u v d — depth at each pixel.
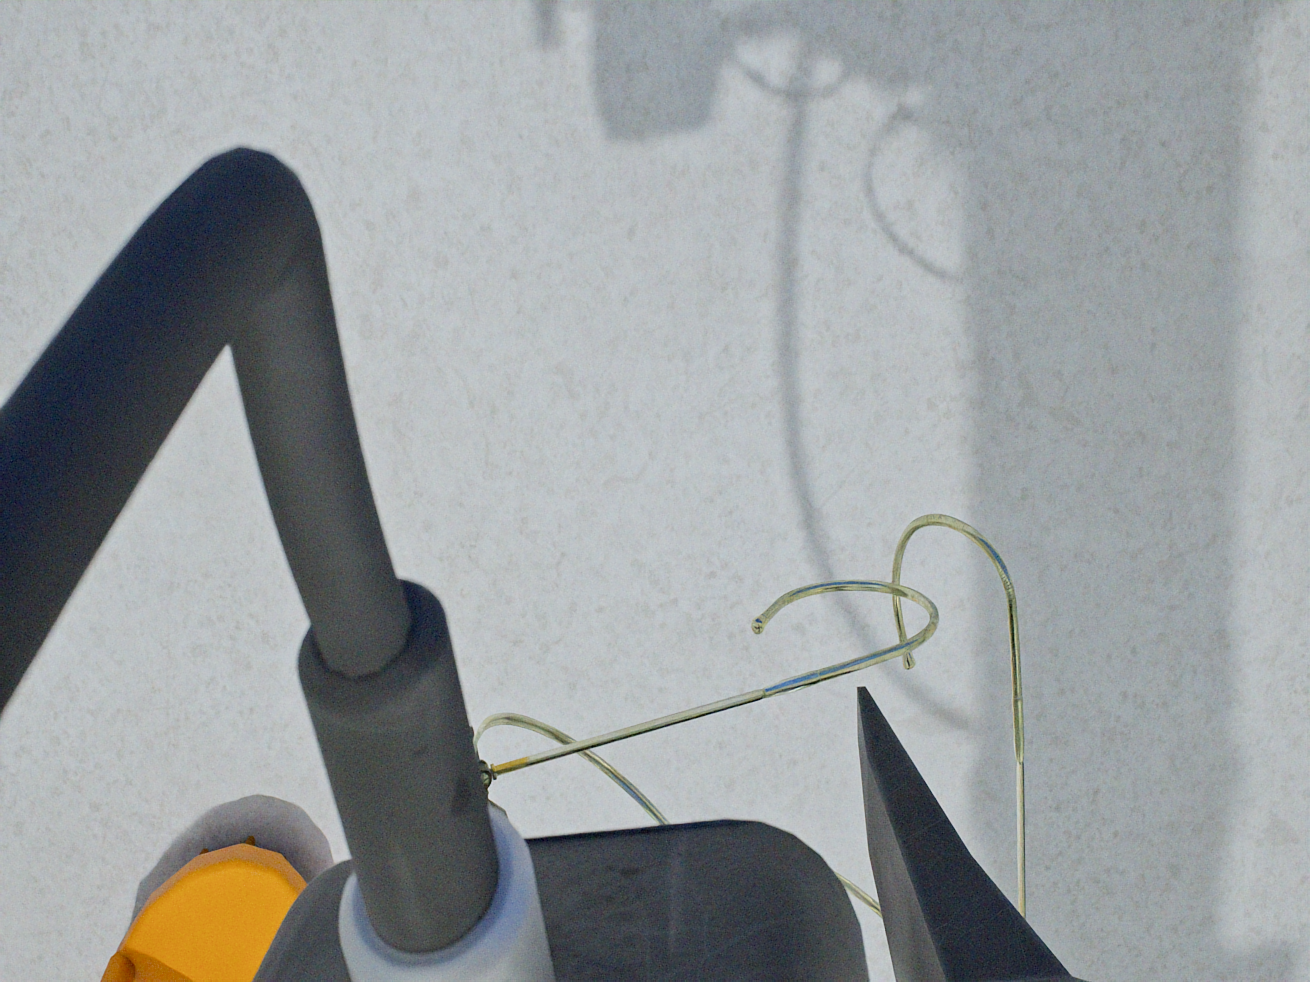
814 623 0.472
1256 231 0.428
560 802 0.495
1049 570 0.466
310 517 0.058
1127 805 0.497
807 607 0.470
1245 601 0.470
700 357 0.440
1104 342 0.439
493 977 0.074
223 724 0.483
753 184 0.422
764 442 0.450
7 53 0.407
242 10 0.404
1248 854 0.504
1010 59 0.410
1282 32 0.408
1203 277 0.432
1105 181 0.422
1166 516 0.459
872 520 0.459
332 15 0.404
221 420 0.446
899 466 0.453
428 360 0.440
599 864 0.100
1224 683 0.480
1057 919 0.513
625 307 0.434
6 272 0.429
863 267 0.431
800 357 0.440
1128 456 0.452
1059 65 0.411
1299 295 0.435
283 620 0.470
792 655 0.476
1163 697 0.482
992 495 0.456
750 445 0.450
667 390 0.443
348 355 0.439
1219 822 0.499
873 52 0.409
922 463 0.452
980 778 0.493
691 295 0.433
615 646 0.474
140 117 0.414
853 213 0.425
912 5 0.405
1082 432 0.449
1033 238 0.428
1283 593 0.469
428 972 0.073
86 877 0.504
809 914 0.094
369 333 0.436
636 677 0.478
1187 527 0.461
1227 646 0.476
